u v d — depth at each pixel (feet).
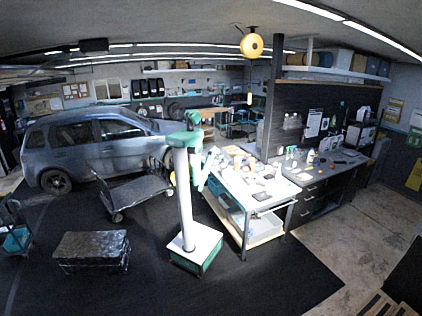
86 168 11.206
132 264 7.140
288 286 6.244
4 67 4.337
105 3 3.076
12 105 15.461
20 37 3.880
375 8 2.789
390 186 11.339
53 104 17.465
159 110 22.596
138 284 6.379
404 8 2.389
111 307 5.514
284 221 8.276
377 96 10.697
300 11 3.805
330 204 9.777
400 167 10.555
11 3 2.010
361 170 9.174
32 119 17.106
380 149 10.424
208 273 6.869
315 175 7.542
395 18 2.987
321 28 5.111
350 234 8.207
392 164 11.036
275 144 8.503
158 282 6.495
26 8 2.378
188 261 6.510
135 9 3.675
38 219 9.085
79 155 10.721
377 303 4.923
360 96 9.845
